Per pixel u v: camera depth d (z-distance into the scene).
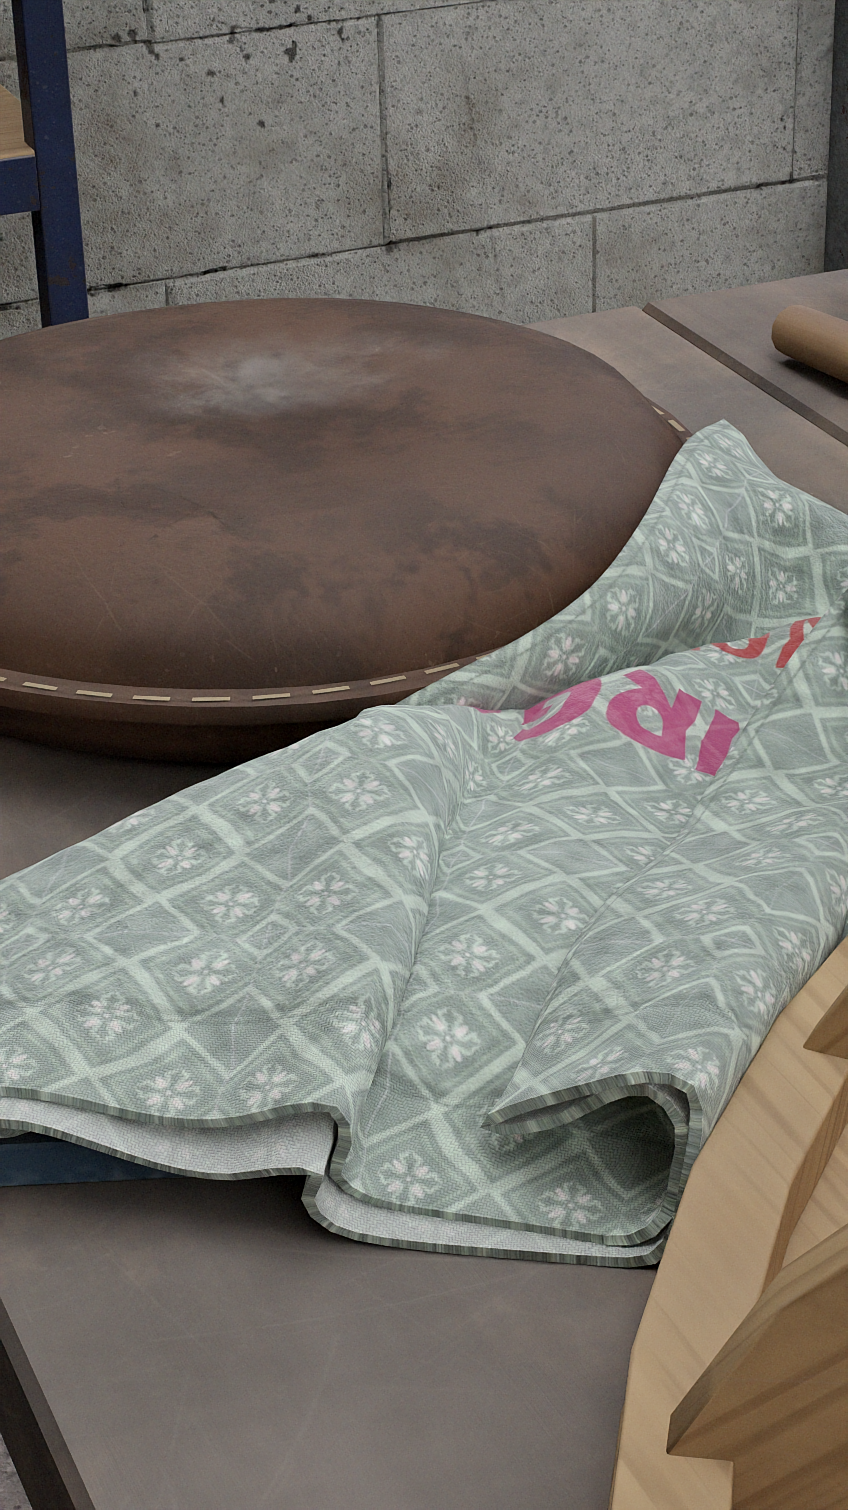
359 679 0.805
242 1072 0.642
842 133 2.851
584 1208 0.637
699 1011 0.631
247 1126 0.640
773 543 0.904
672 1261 0.578
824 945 0.684
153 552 0.824
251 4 2.581
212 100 2.607
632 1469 0.525
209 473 0.887
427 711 0.763
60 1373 0.604
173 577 0.814
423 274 2.768
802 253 2.928
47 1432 0.591
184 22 2.563
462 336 0.980
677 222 2.855
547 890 0.705
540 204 2.784
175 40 2.572
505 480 0.864
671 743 0.796
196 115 2.607
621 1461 0.527
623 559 0.837
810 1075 0.636
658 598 0.842
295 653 0.801
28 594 0.817
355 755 0.722
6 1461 1.826
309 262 2.716
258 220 2.676
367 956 0.659
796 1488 0.526
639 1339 0.557
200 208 2.648
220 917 0.685
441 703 0.799
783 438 1.065
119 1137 0.638
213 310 1.011
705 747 0.801
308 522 0.839
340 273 2.733
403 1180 0.644
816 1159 0.620
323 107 2.653
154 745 0.819
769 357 1.143
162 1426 0.588
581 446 0.888
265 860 0.700
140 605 0.807
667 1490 0.519
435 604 0.813
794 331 1.120
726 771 0.765
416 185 2.723
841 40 2.816
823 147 2.883
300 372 0.963
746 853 0.713
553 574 0.834
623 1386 0.596
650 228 2.846
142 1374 0.603
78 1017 0.656
